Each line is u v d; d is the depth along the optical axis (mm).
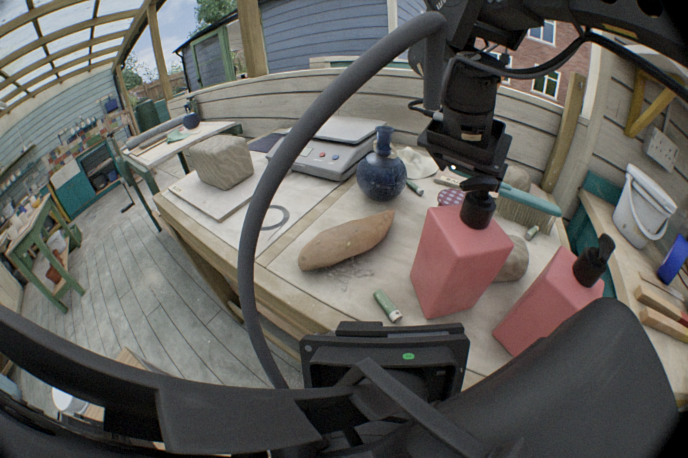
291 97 854
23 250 619
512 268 260
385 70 594
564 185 439
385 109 680
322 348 125
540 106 383
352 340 126
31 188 1561
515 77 103
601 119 261
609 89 197
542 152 446
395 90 620
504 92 430
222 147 478
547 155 439
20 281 1048
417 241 371
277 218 448
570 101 292
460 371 107
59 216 1365
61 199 1974
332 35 1809
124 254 1550
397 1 1349
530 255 314
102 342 897
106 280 1311
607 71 173
